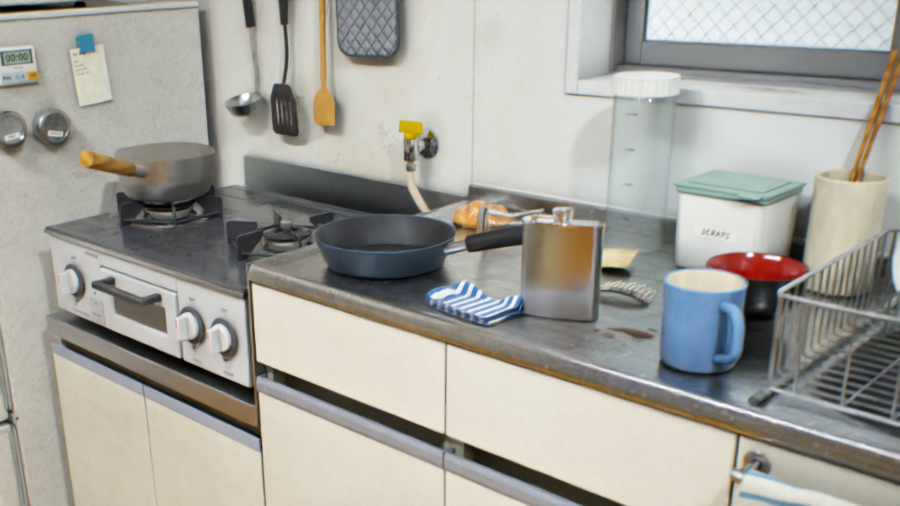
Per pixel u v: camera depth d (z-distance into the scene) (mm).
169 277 1592
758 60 1463
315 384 1456
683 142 1451
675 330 1028
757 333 1134
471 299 1251
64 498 2145
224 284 1489
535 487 1158
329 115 1903
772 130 1357
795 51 1424
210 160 1810
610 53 1585
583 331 1154
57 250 1830
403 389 1265
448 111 1739
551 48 1562
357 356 1310
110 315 1750
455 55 1696
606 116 1527
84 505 2024
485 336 1141
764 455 937
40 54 1871
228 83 2137
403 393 1267
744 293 1010
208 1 2114
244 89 2105
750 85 1433
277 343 1423
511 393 1140
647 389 1007
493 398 1161
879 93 1242
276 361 1437
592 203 1583
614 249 1394
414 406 1259
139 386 1733
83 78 1937
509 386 1139
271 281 1387
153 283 1631
